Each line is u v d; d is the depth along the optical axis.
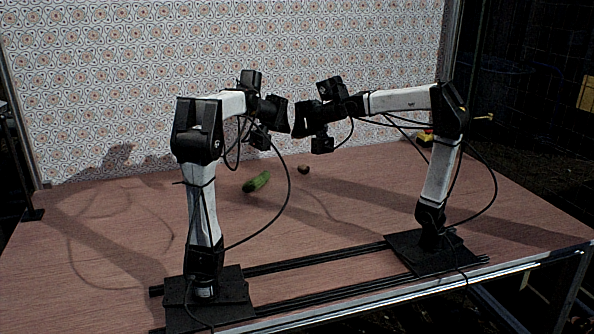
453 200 1.439
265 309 0.949
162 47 1.464
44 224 1.305
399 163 1.718
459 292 2.084
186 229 1.282
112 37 1.402
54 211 1.378
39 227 1.290
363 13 1.636
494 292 2.078
